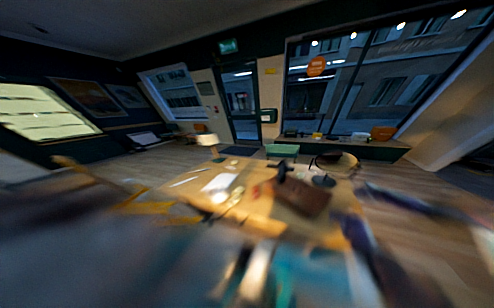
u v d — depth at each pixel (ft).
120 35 6.088
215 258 0.649
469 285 2.261
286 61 6.156
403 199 1.035
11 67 5.742
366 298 0.460
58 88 6.908
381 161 6.780
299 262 0.707
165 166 7.639
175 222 0.576
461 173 5.607
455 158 5.137
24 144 6.422
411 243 2.962
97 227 0.214
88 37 6.133
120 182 6.106
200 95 8.783
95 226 0.215
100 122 8.598
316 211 1.307
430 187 4.808
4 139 5.965
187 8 4.645
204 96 8.739
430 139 6.113
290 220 1.532
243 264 0.811
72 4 4.261
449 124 5.462
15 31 5.473
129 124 10.024
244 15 5.056
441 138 5.636
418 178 5.388
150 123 11.304
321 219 1.527
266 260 0.788
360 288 0.494
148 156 9.468
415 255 2.731
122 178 6.470
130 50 7.608
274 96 7.219
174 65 7.896
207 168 2.965
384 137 6.533
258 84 7.078
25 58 5.966
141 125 10.725
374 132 6.705
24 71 6.014
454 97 5.008
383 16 4.191
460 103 5.080
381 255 0.595
